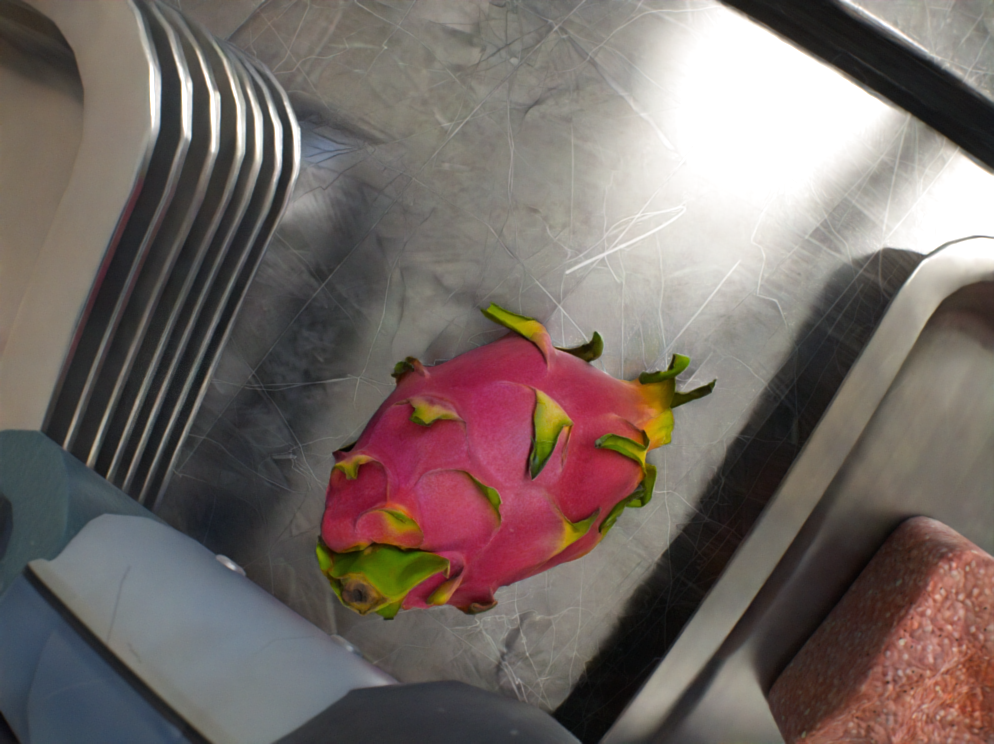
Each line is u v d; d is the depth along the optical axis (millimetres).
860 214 301
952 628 260
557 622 323
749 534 276
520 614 324
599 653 324
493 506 228
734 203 303
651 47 299
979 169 296
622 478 264
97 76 149
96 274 153
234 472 325
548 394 253
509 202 308
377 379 318
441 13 302
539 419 244
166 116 165
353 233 313
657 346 310
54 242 153
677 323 309
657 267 307
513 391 248
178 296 202
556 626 324
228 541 328
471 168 308
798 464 272
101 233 152
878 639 267
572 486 248
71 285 153
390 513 222
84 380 172
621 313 310
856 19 296
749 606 311
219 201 199
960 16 290
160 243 184
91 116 150
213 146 182
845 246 302
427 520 231
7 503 51
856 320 305
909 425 303
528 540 243
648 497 303
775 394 309
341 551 229
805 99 298
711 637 279
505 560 242
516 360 260
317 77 307
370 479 234
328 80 307
